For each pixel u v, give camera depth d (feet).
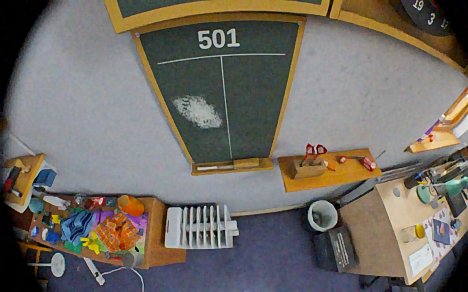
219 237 2.471
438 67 0.835
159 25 0.628
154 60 0.780
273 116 1.278
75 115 0.994
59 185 2.125
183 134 1.346
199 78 0.928
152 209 2.438
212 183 2.388
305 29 0.747
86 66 0.713
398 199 2.305
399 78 1.003
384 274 1.993
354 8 0.589
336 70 0.978
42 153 1.271
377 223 2.428
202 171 1.766
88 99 0.912
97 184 2.149
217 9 0.424
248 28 0.708
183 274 3.519
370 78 1.025
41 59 0.535
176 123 1.226
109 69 0.782
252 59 0.861
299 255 3.831
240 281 3.469
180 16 0.414
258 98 1.111
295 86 1.088
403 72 0.947
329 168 1.791
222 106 1.141
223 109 1.166
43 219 1.966
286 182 1.718
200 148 1.544
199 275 3.532
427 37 0.616
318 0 0.436
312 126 1.487
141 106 1.076
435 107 1.310
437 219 1.913
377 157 2.317
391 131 1.695
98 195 2.591
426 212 2.056
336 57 0.893
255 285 3.403
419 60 0.824
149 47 0.711
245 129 1.380
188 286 3.336
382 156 2.337
